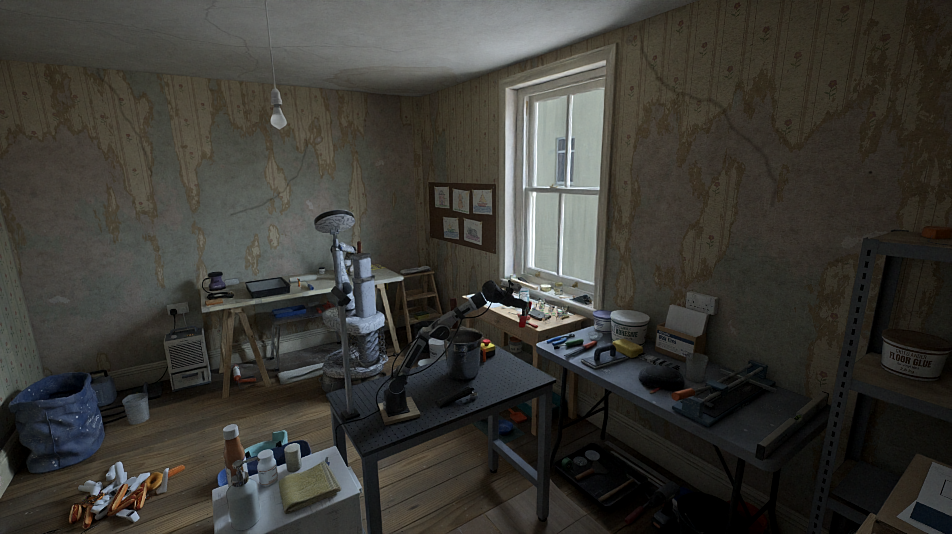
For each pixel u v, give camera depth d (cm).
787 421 155.7
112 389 329.6
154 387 350.4
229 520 117.2
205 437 286.1
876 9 151.2
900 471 162.0
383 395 185.2
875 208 158.3
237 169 369.7
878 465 167.4
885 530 91.8
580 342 239.1
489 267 380.7
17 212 300.0
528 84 314.7
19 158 295.9
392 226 459.2
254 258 389.6
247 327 336.3
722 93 197.8
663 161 227.0
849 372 142.2
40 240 309.1
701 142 208.9
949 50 138.2
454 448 270.8
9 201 296.9
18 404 243.9
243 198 376.1
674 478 241.7
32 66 291.7
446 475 246.9
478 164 374.1
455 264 432.3
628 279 255.9
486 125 356.7
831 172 167.8
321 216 288.7
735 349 208.1
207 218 363.8
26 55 274.9
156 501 230.5
